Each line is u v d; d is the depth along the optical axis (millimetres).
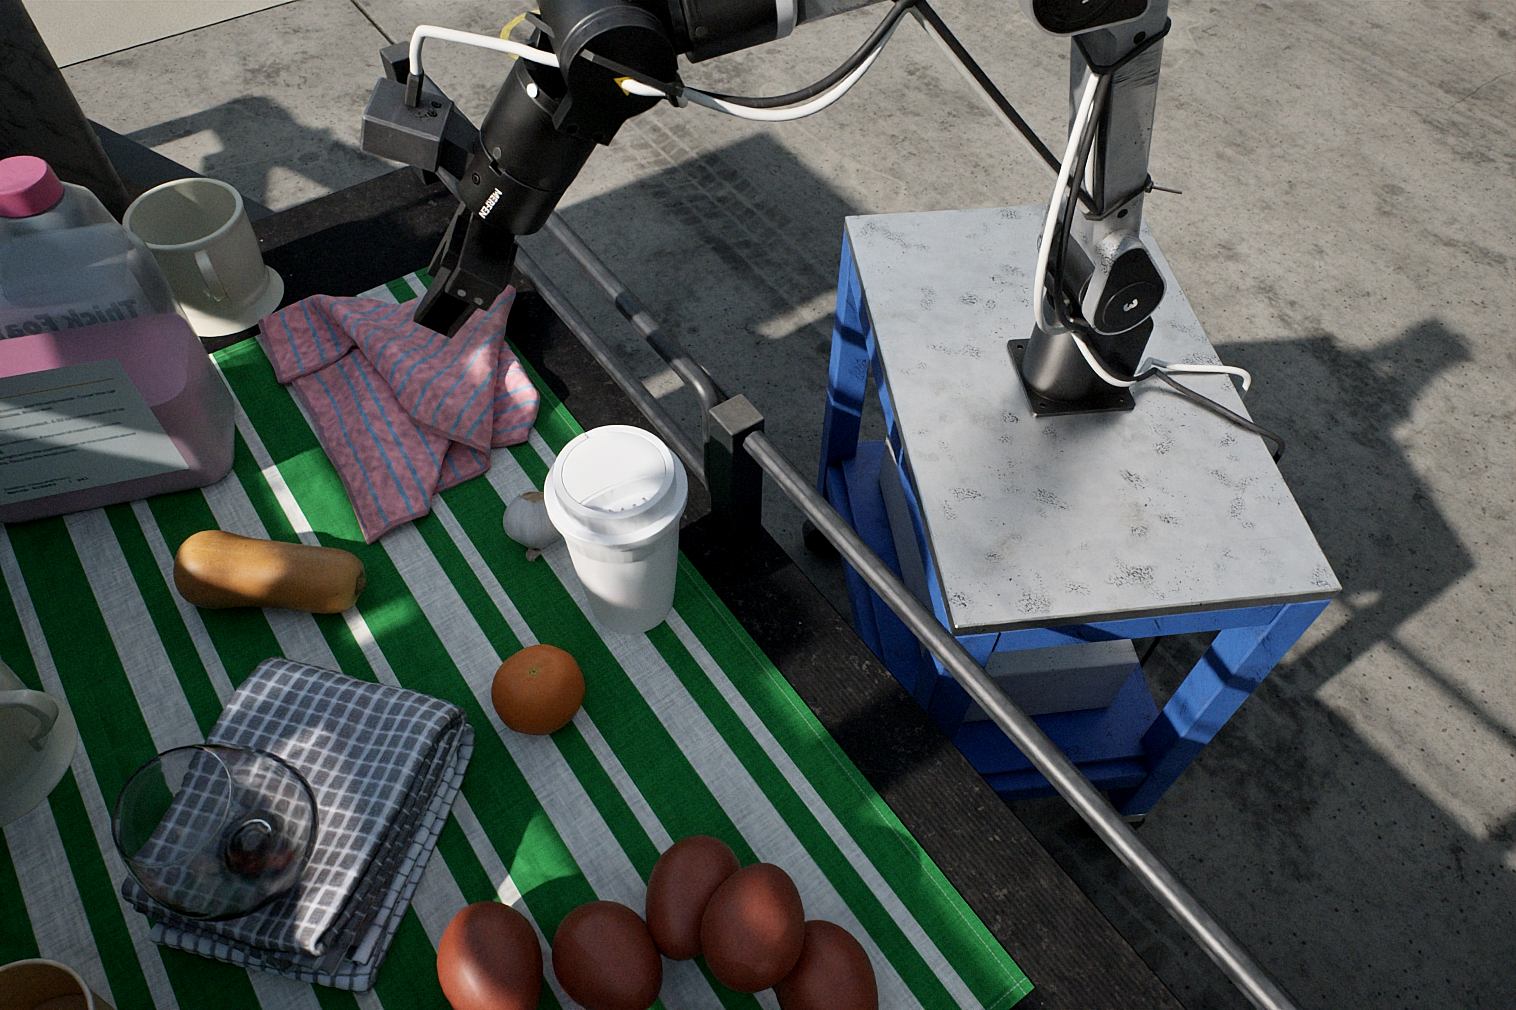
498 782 719
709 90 2157
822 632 798
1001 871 692
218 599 763
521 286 1022
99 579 808
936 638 640
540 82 547
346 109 2084
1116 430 878
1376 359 1732
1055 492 837
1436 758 1308
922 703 886
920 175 2002
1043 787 1058
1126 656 1019
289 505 855
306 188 1931
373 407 888
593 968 595
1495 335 1774
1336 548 1499
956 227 1034
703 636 791
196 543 760
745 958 568
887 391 918
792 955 582
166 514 846
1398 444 1621
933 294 974
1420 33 2366
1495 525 1531
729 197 1947
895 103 2146
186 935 632
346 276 1024
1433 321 1791
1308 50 2310
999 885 687
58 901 664
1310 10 2416
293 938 585
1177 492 840
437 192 1106
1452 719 1341
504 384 914
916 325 948
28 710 651
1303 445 1615
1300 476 1577
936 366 918
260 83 2131
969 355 927
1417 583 1466
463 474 875
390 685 760
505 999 590
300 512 851
